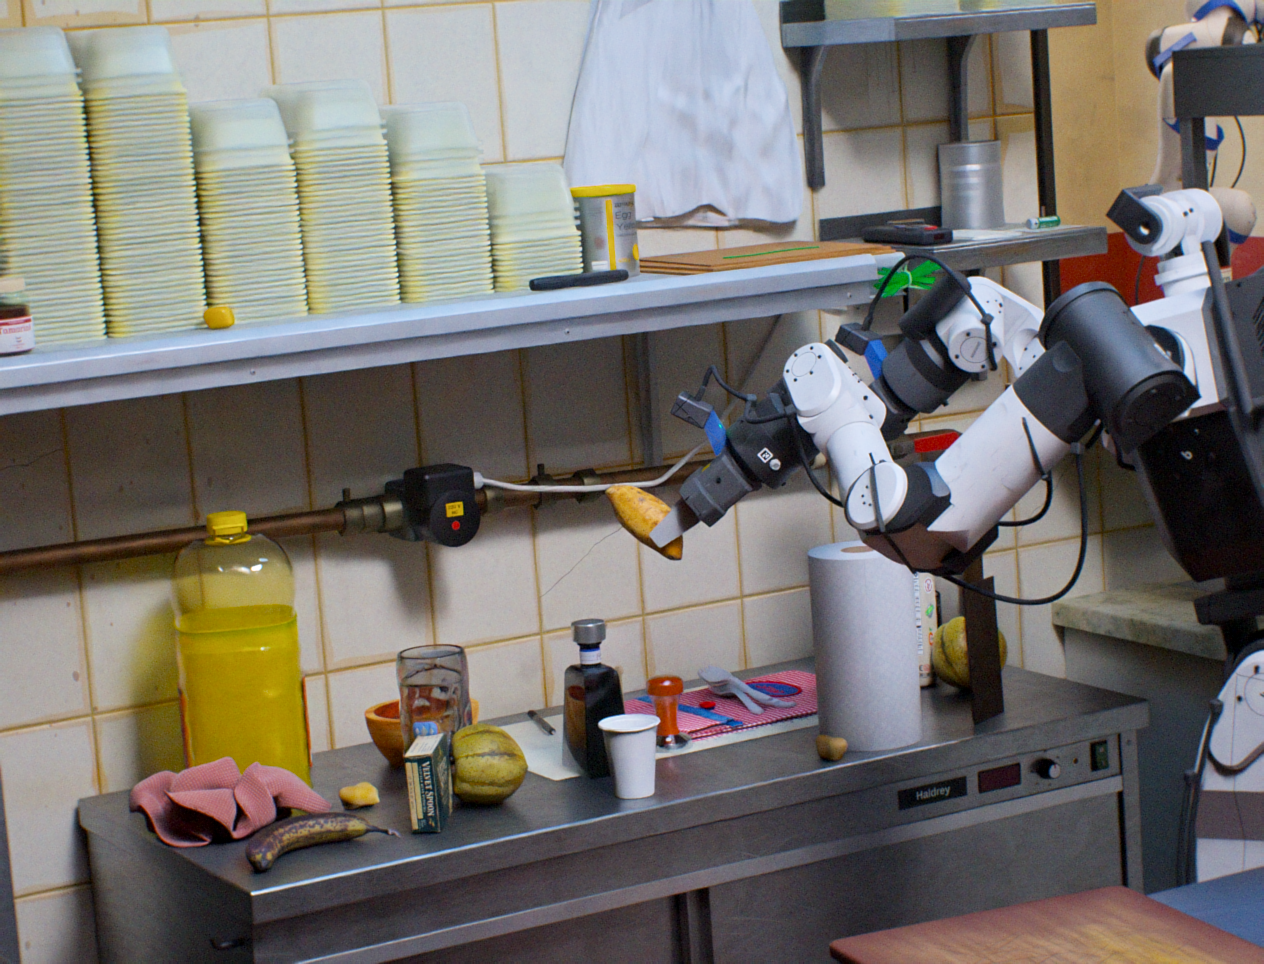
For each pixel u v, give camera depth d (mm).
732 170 3990
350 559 3801
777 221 4022
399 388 3811
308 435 3756
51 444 3595
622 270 3677
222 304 3477
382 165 3556
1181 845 3297
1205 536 3208
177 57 3626
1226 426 3146
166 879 3414
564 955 3428
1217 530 3196
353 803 3482
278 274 3501
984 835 3676
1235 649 3295
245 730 3513
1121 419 3047
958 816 3645
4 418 3564
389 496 3759
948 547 3209
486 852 3307
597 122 3861
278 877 3225
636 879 3435
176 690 3703
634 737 3425
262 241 3484
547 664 3954
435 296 3605
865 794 3580
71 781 3647
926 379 3627
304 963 3236
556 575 3948
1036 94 8908
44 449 3591
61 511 3609
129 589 3660
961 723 3689
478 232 3622
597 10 3875
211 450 3695
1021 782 3691
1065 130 8943
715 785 3478
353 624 3811
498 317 3509
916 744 3601
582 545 3963
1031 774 3699
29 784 3621
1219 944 2571
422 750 3366
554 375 3918
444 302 3573
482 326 3500
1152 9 8825
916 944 2632
